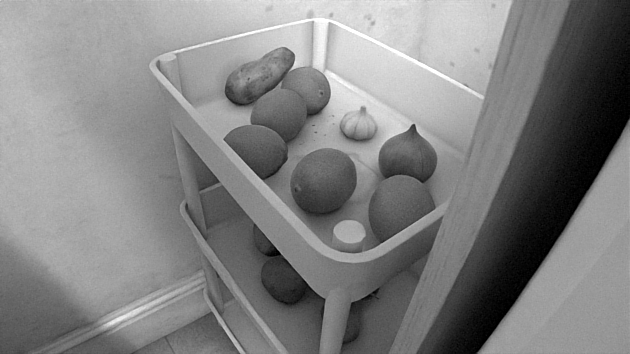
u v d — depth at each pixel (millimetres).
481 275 222
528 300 113
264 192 310
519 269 325
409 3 774
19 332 612
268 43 579
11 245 527
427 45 854
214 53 535
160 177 640
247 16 579
